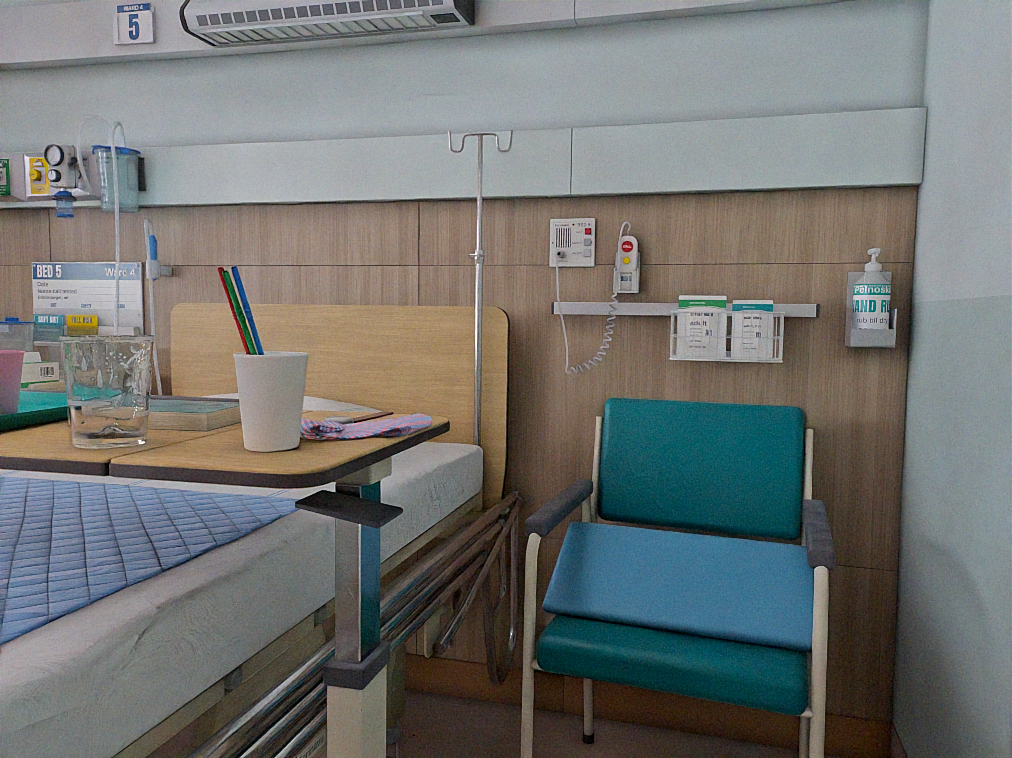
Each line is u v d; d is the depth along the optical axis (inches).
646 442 70.86
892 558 71.87
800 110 71.92
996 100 50.10
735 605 56.66
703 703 77.10
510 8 76.12
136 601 32.90
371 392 80.34
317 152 82.58
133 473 29.01
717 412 69.23
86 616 31.28
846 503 72.57
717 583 58.54
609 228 76.58
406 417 38.19
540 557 80.76
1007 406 45.96
